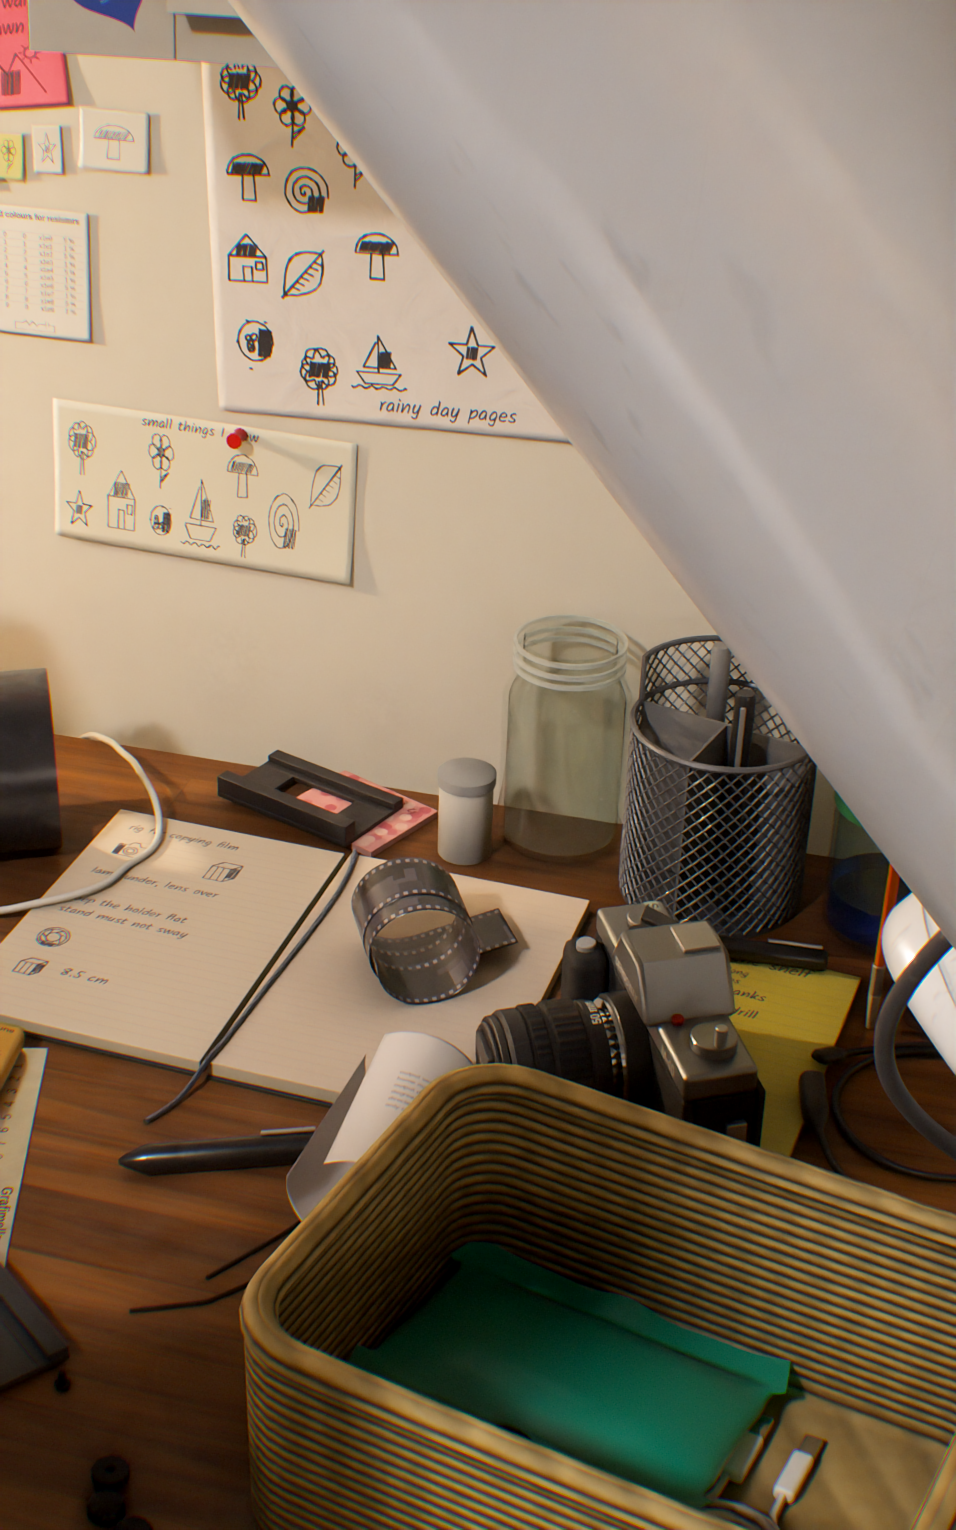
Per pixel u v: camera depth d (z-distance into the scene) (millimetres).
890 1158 1015
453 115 236
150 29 956
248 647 1308
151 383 1240
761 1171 825
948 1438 839
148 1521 798
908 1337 828
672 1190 854
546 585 1240
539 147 236
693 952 986
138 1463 830
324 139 1144
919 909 525
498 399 1190
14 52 1161
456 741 1303
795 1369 864
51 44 971
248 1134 1014
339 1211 792
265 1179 986
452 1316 855
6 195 1206
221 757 1351
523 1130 879
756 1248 846
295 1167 943
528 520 1223
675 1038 967
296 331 1201
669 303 246
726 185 235
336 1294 810
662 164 234
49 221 1205
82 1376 870
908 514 261
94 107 1168
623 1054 989
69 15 962
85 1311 904
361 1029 1076
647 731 1196
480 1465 700
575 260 246
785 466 259
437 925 1162
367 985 1110
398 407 1207
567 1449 798
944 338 248
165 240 1196
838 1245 825
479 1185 898
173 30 954
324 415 1220
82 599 1321
